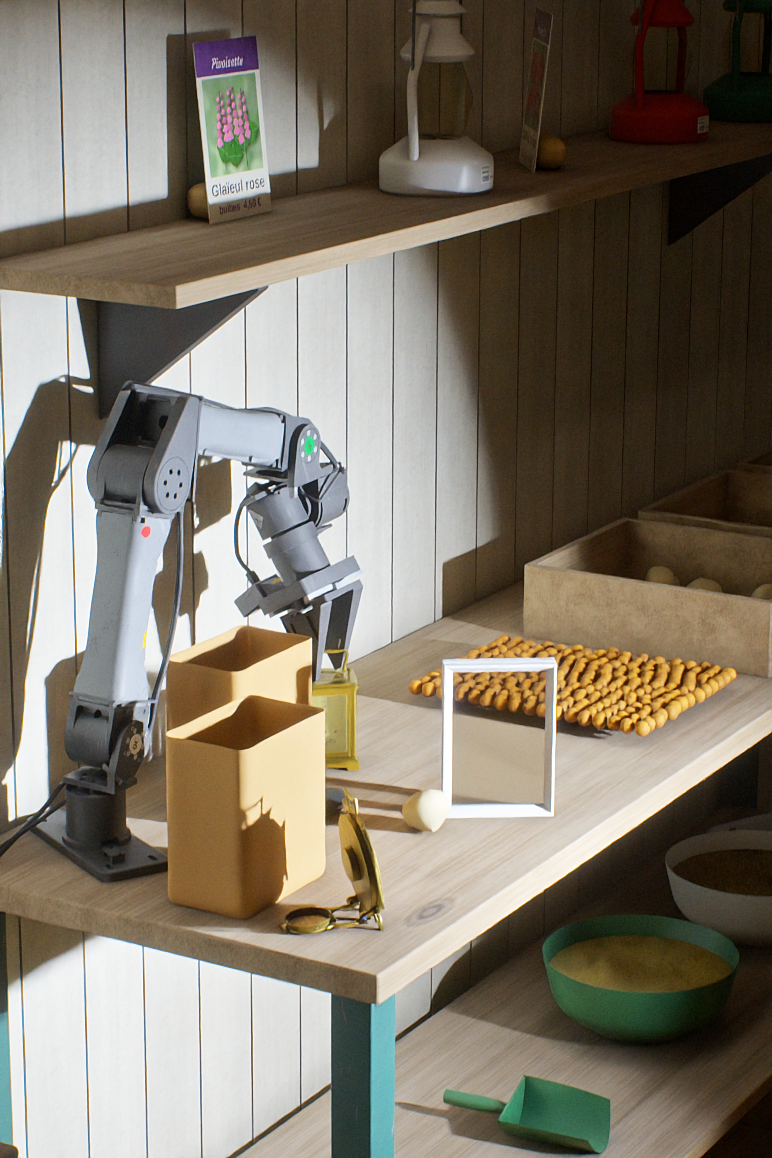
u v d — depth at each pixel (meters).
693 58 4.094
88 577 2.971
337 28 3.243
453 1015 3.754
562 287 3.833
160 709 3.125
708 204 4.055
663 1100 3.511
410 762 3.112
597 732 3.214
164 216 2.998
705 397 4.304
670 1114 3.474
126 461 2.799
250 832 2.654
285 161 3.188
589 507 4.004
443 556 3.646
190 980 3.258
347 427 3.390
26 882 2.765
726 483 4.053
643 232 4.030
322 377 3.323
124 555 2.800
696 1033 3.702
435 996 3.803
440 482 3.611
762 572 3.693
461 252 3.574
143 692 2.833
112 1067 3.142
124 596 2.801
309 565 3.024
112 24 2.871
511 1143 3.398
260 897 2.686
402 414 3.501
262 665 2.901
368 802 2.988
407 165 3.184
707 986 3.597
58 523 2.911
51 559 2.909
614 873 4.260
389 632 3.551
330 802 2.945
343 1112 2.610
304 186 3.230
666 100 3.687
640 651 3.496
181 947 2.659
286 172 3.193
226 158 3.005
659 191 4.057
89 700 2.815
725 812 4.509
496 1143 3.397
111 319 2.906
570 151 3.612
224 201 3.005
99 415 2.947
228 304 2.826
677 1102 3.506
